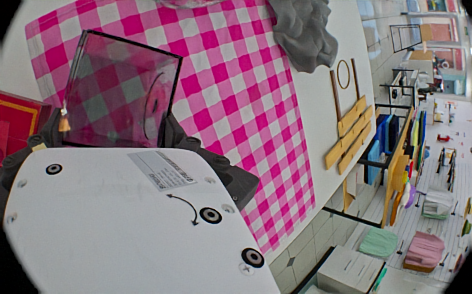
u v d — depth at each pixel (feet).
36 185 0.182
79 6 0.504
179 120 0.811
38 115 0.369
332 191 1.676
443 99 18.882
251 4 0.949
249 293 0.167
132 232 0.184
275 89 1.110
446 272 5.427
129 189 0.238
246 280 0.181
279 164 1.195
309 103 1.315
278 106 1.137
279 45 1.096
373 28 9.593
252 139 1.050
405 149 5.560
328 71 1.432
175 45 0.757
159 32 0.709
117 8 0.594
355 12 1.722
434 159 12.164
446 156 11.764
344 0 1.568
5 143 0.305
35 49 0.437
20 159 0.250
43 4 0.416
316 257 7.968
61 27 0.482
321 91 1.392
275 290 0.182
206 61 0.848
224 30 0.879
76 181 0.216
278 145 1.171
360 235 10.076
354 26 1.703
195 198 0.268
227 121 0.949
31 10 0.391
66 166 0.234
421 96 9.423
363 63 1.862
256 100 1.037
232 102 0.953
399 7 15.776
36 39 0.431
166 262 0.168
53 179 0.203
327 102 1.454
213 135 0.913
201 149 0.483
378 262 6.725
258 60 1.017
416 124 5.640
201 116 0.868
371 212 11.091
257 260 0.209
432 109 16.130
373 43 9.551
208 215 0.245
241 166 1.027
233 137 0.979
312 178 1.440
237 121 0.982
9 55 0.374
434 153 12.746
